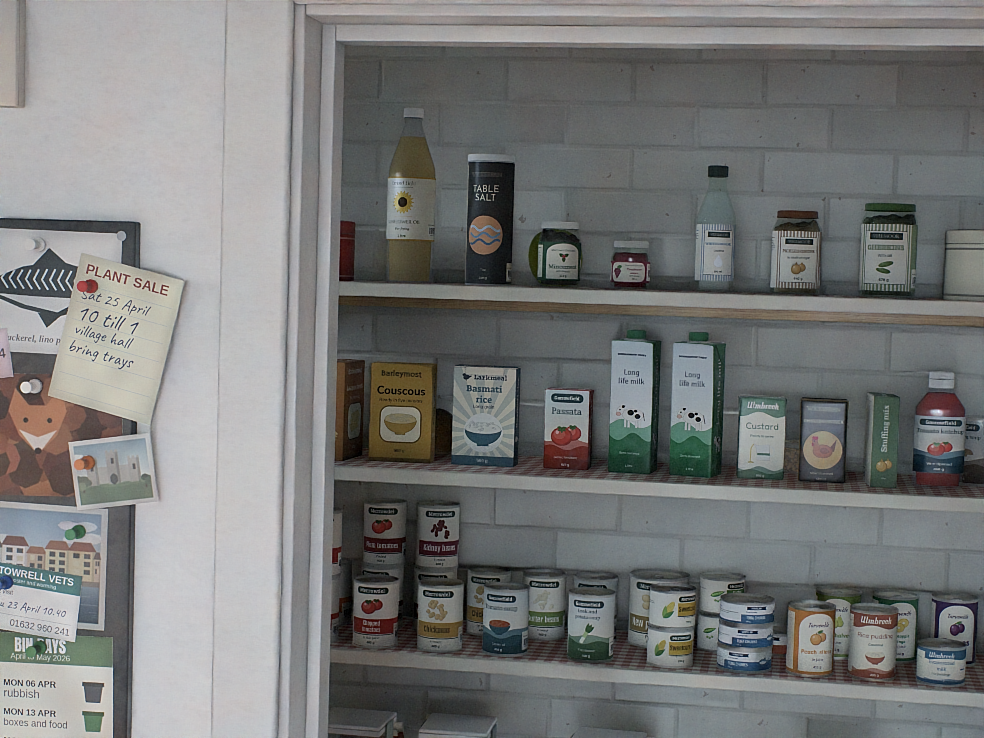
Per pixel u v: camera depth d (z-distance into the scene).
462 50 3.126
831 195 3.030
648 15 1.363
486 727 2.864
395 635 2.936
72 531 1.431
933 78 2.991
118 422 1.439
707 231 2.853
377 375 2.970
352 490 3.202
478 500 3.164
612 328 3.106
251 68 1.406
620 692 3.138
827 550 3.063
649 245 3.088
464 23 1.431
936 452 2.825
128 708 1.455
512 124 3.117
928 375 3.019
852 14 1.337
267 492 1.423
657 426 2.948
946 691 2.737
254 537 1.426
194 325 1.439
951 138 2.991
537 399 3.136
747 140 3.049
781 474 2.875
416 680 3.201
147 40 1.433
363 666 3.217
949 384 2.826
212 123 1.427
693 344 2.875
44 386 1.448
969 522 3.020
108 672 1.452
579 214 3.106
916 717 3.053
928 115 2.996
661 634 2.837
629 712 3.138
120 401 1.437
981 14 1.321
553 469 2.934
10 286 1.449
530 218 3.121
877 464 2.816
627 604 3.128
